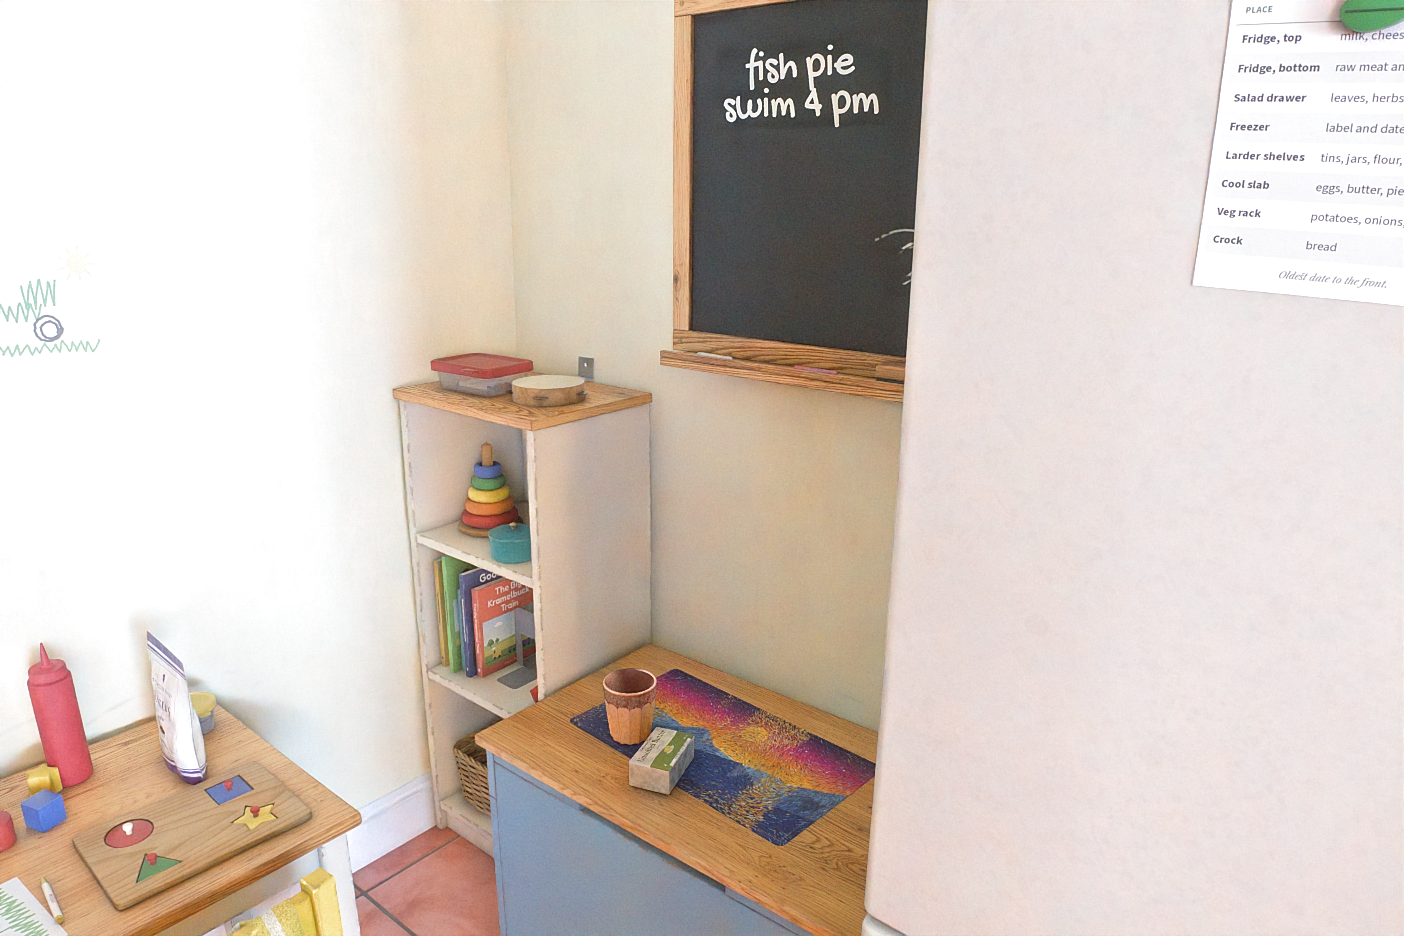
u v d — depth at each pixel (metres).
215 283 1.371
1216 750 0.500
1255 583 0.471
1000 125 0.510
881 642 1.452
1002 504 0.556
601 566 1.602
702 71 1.422
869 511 1.416
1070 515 0.528
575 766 1.344
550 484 1.472
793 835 1.200
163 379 1.337
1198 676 0.498
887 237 1.287
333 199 1.494
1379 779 0.450
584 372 1.742
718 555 1.630
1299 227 0.425
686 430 1.616
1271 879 0.494
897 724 0.641
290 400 1.500
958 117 0.526
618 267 1.636
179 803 1.173
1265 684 0.477
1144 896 0.543
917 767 0.637
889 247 1.288
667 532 1.697
